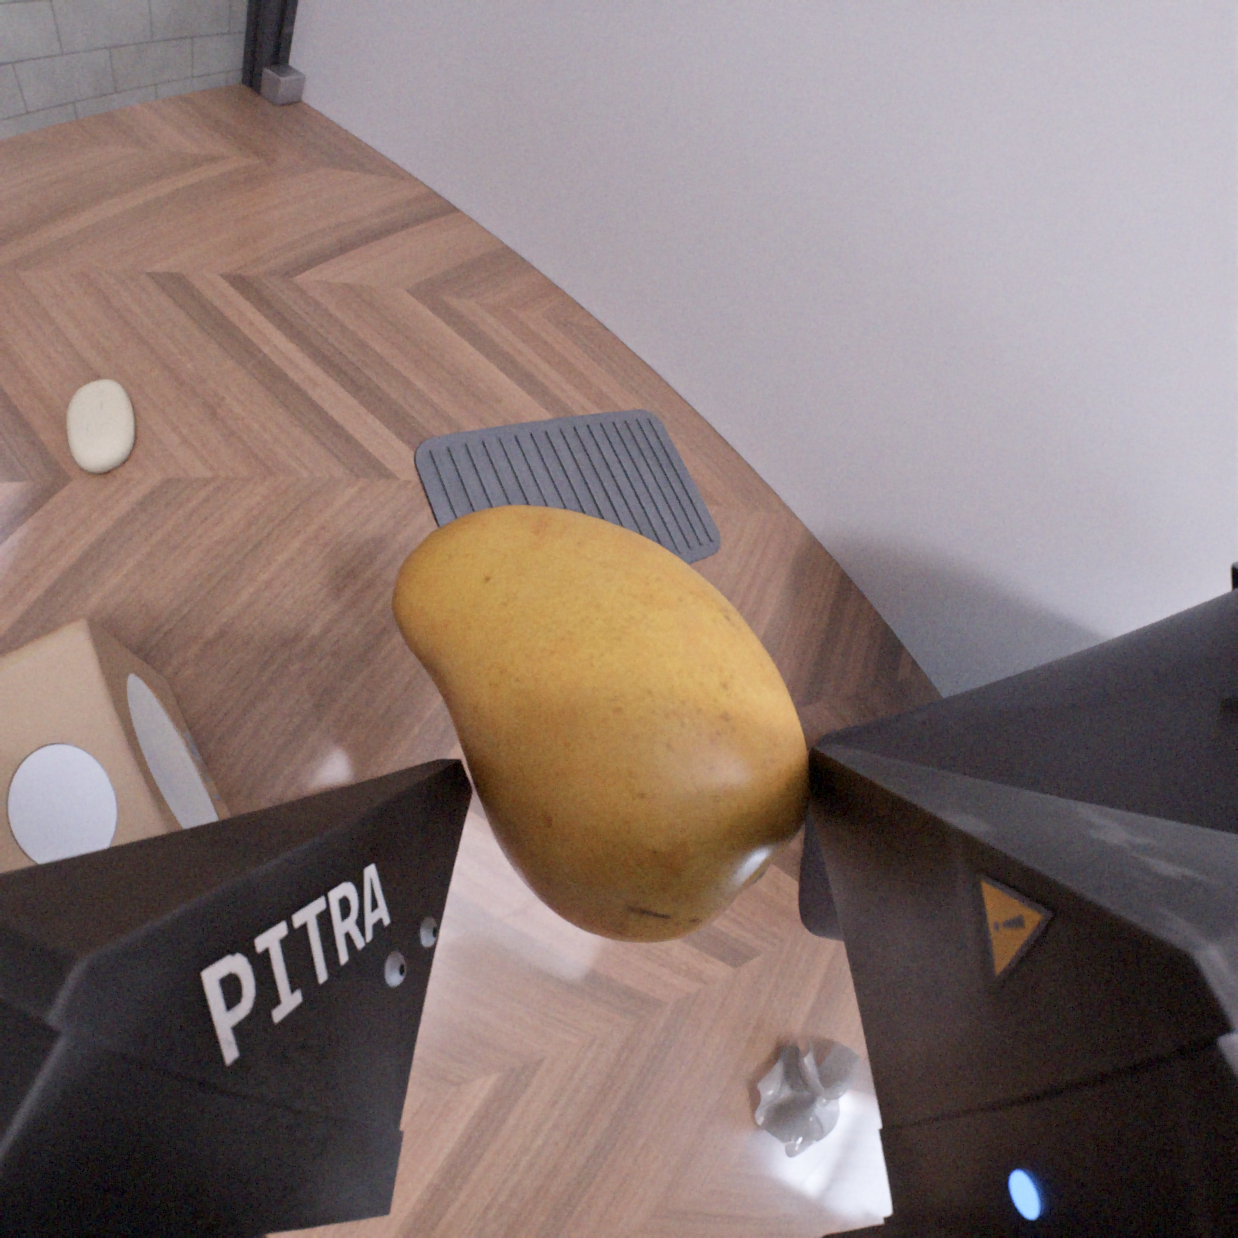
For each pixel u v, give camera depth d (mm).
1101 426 308
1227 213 157
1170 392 254
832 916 365
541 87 320
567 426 421
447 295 405
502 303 434
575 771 86
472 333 405
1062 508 376
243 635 257
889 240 311
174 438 258
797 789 92
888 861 65
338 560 300
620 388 473
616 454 437
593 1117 257
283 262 329
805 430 475
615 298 464
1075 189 208
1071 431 328
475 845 291
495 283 438
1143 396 270
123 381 243
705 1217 254
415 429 353
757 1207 275
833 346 401
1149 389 264
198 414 270
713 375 480
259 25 289
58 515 206
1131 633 242
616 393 468
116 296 246
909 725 376
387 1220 171
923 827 56
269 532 280
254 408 292
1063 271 252
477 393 390
